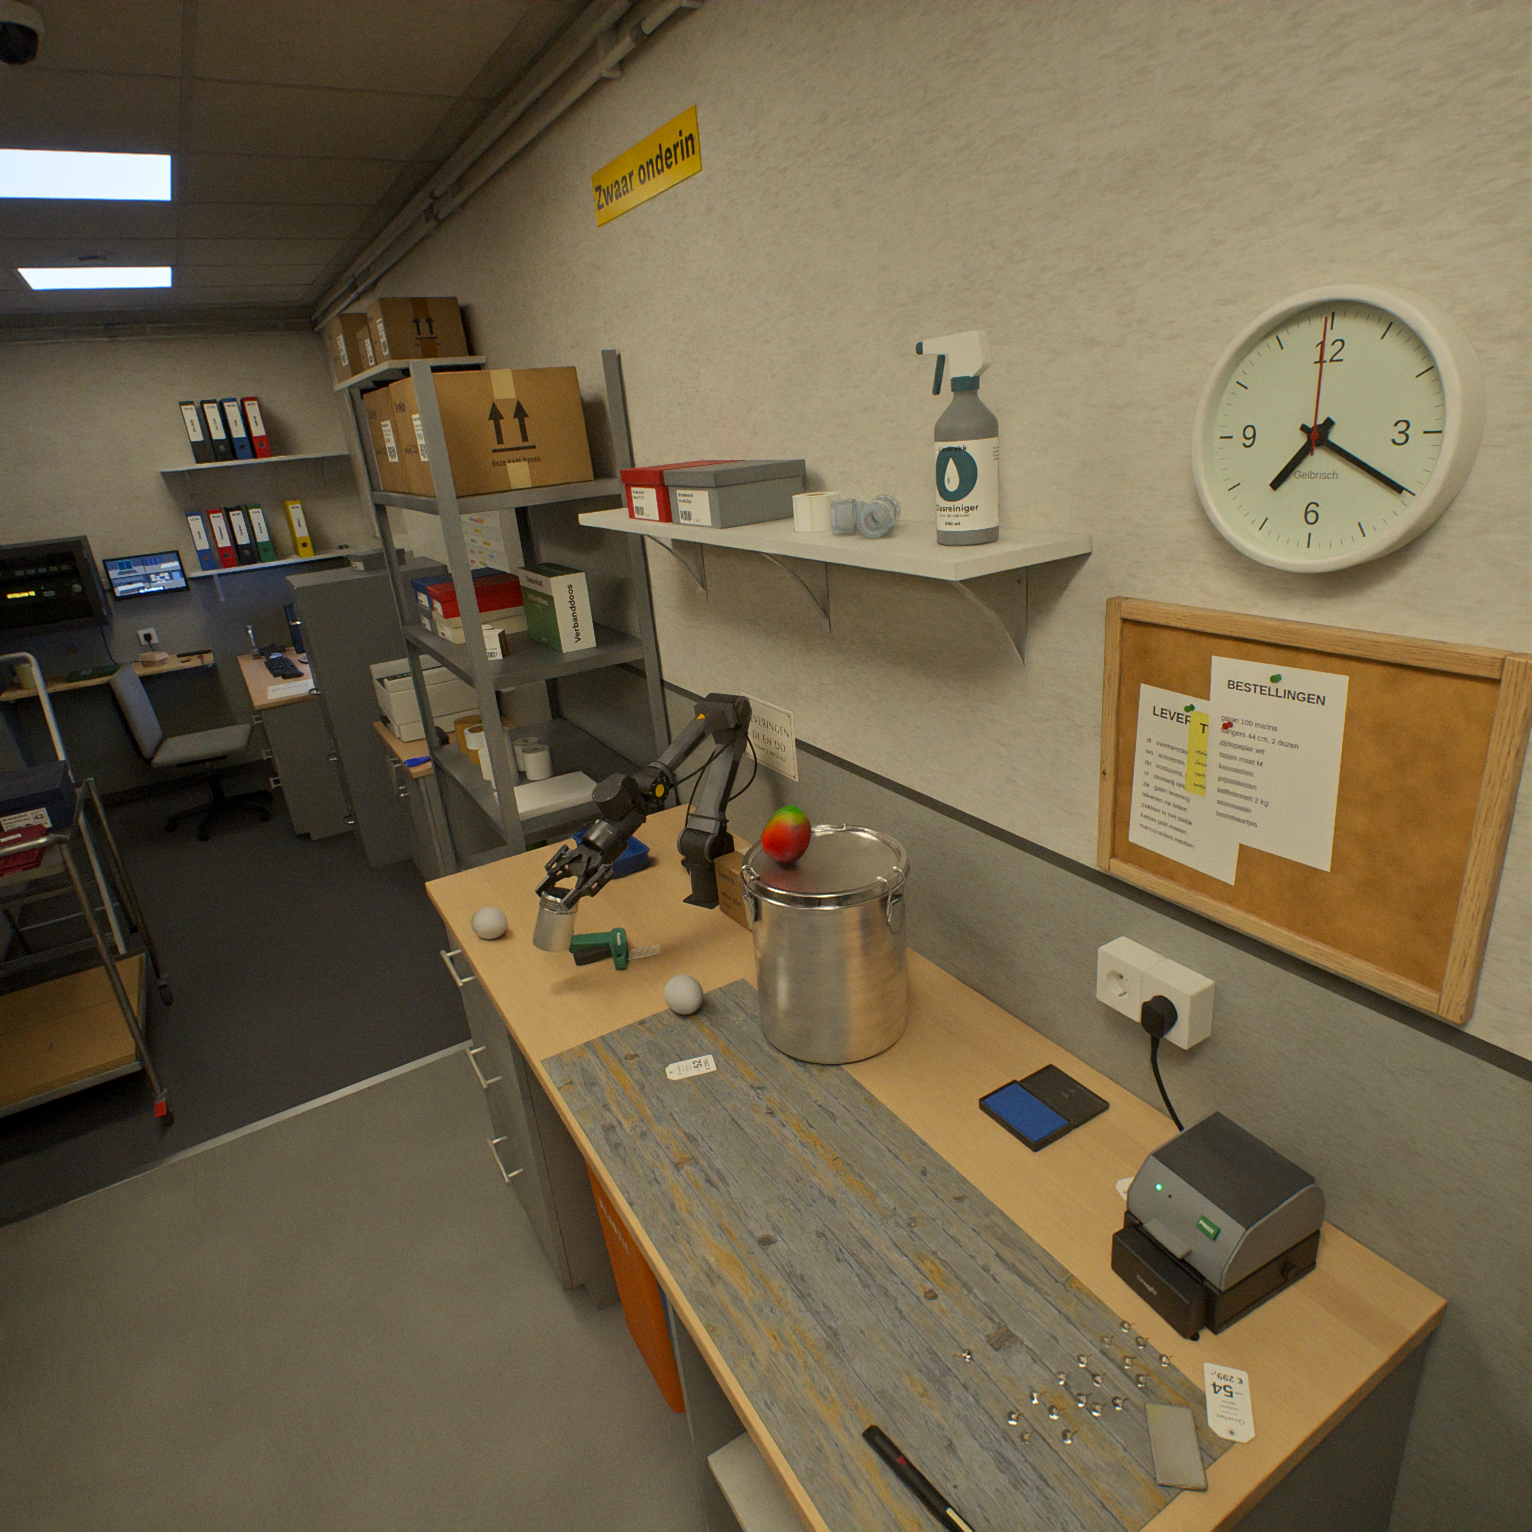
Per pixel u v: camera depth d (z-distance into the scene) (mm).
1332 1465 987
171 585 5425
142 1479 1860
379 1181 2556
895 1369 991
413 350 2955
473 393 2097
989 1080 1395
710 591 2080
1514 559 793
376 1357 2065
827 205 1423
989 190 1159
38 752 5368
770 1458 926
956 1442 917
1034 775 1353
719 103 1591
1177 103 937
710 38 1567
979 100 1138
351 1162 2634
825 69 1352
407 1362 2047
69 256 3657
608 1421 1888
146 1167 2684
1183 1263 1015
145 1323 2198
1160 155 965
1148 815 1176
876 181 1321
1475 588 823
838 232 1417
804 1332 1039
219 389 5364
